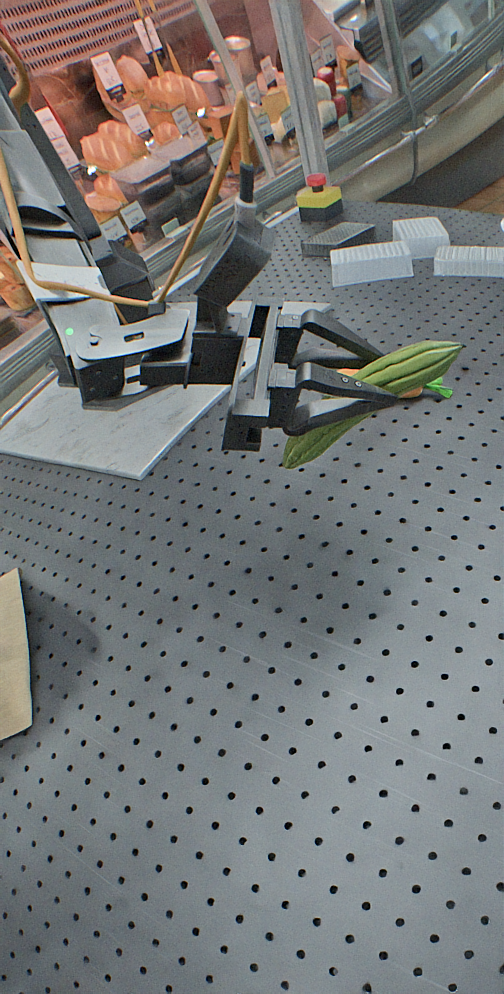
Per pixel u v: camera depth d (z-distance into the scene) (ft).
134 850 1.373
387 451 1.834
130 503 1.811
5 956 1.239
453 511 1.725
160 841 1.373
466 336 2.122
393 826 1.382
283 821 1.390
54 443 1.985
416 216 2.869
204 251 4.561
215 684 1.529
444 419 1.893
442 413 1.906
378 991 1.243
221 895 1.325
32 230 0.852
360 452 1.837
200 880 1.338
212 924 1.299
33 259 0.855
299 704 1.501
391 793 1.412
